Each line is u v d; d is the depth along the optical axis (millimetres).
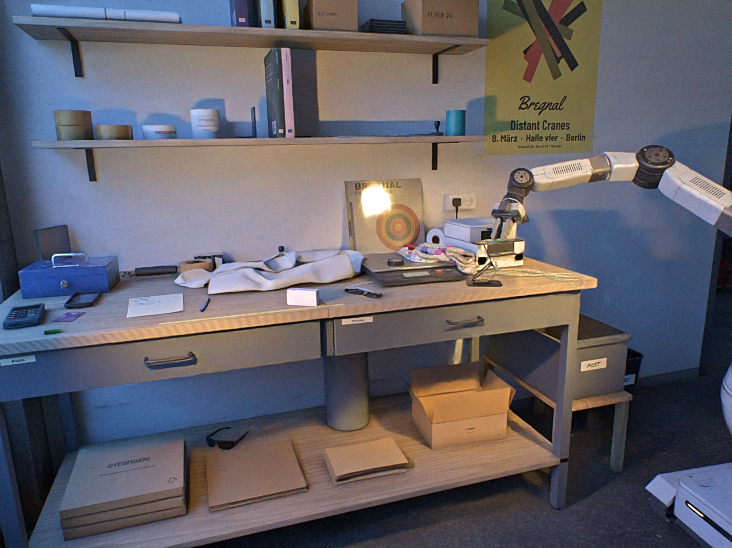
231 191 2122
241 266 1792
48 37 1789
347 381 2133
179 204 2072
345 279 1848
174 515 1679
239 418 2332
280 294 1670
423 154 2337
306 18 1996
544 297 1764
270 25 1824
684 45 2636
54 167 1917
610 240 2747
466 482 1849
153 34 1775
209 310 1515
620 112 2603
